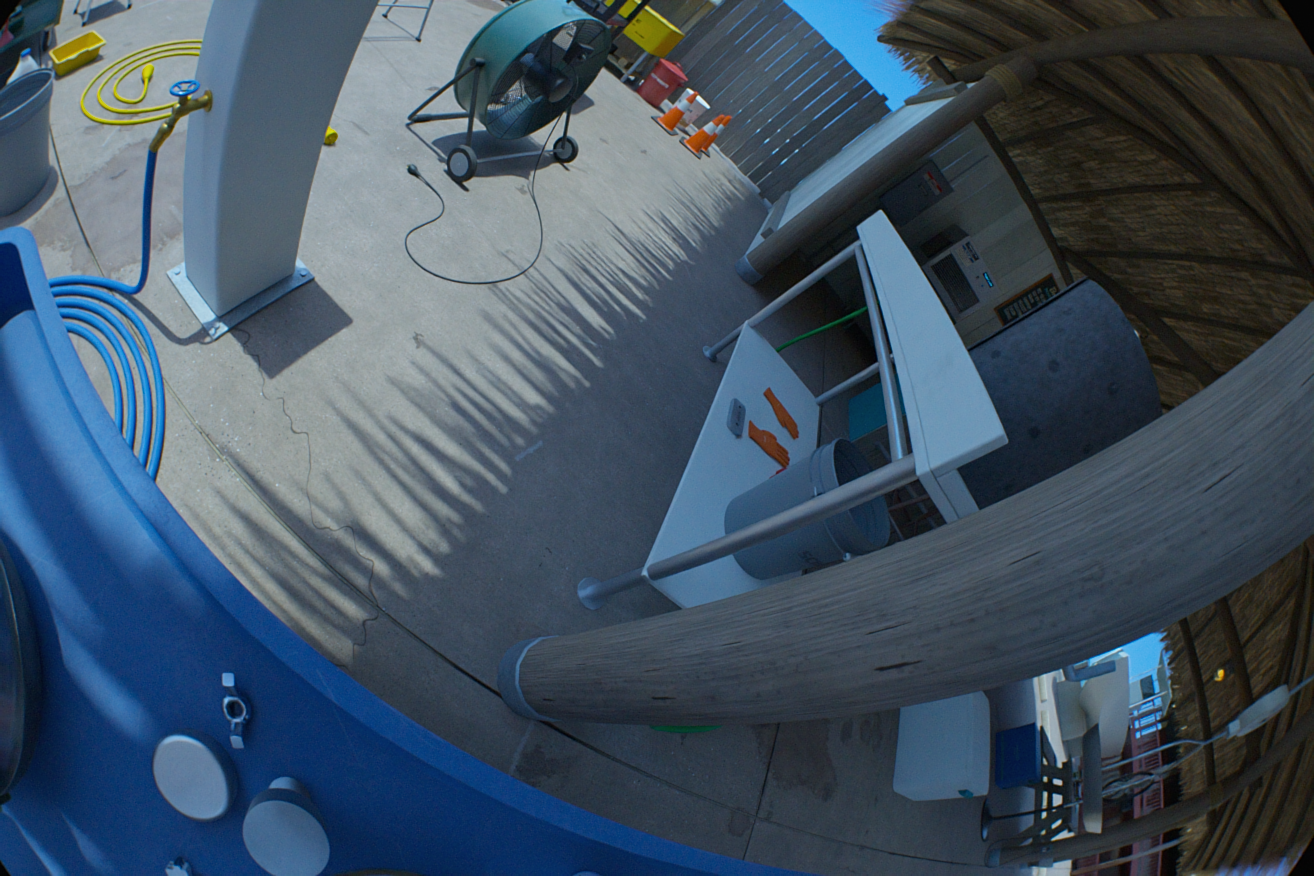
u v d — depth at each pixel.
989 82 1.561
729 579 1.161
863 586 0.401
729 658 0.483
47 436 0.086
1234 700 1.501
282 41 0.365
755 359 1.837
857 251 1.498
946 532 0.372
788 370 2.025
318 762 0.136
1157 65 0.726
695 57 3.757
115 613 0.096
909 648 0.338
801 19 3.147
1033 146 2.879
